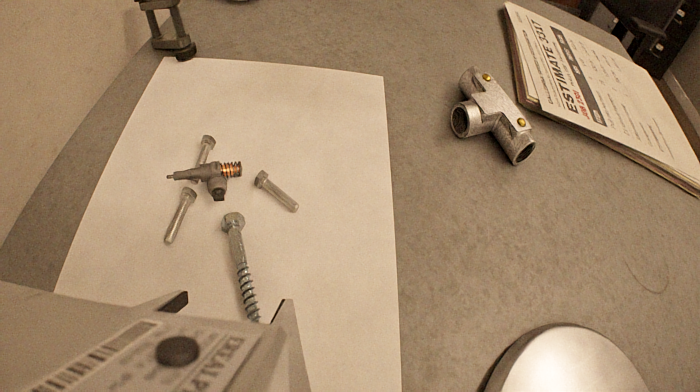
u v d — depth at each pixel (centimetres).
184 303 14.5
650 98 35.5
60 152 20.7
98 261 16.9
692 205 27.3
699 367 17.1
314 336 16.8
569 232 22.7
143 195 19.8
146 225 18.7
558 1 229.6
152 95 24.8
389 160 24.0
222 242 18.9
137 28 28.9
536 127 29.0
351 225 20.7
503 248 21.2
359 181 22.6
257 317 16.2
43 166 20.5
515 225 22.4
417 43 33.6
